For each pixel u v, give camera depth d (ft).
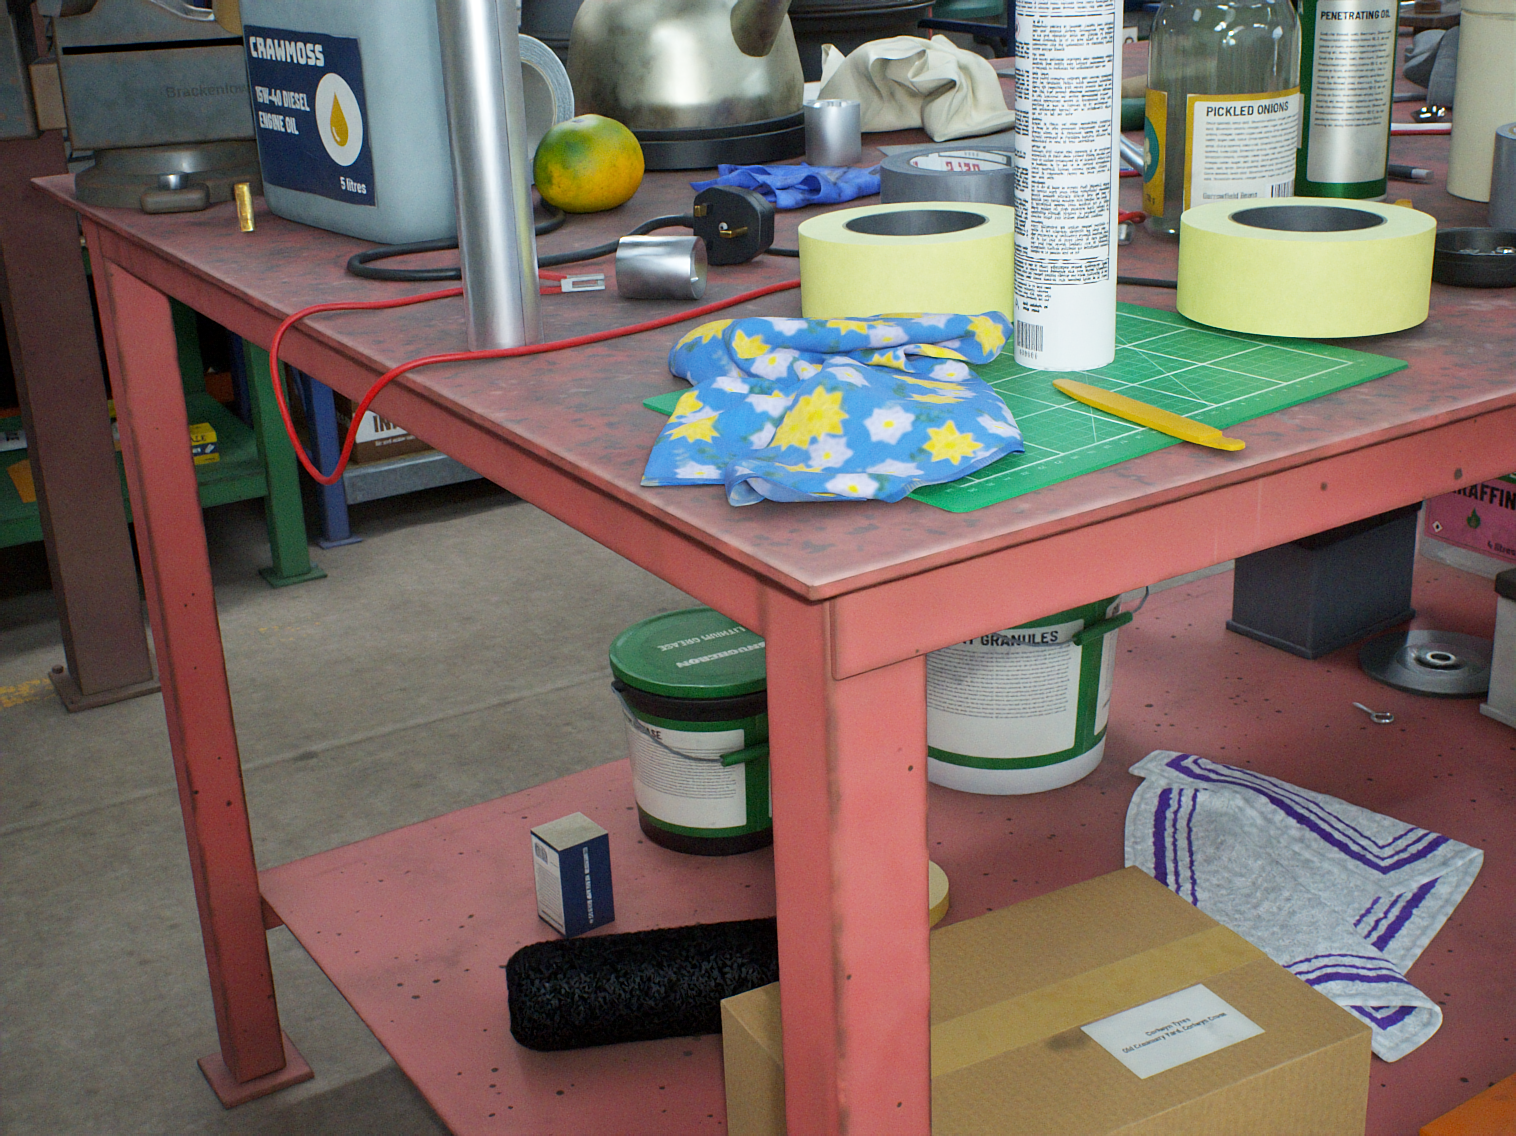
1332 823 6.149
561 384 3.185
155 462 5.517
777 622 2.606
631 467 2.760
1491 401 2.919
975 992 4.345
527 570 10.526
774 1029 4.244
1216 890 5.878
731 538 2.472
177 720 5.789
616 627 9.731
